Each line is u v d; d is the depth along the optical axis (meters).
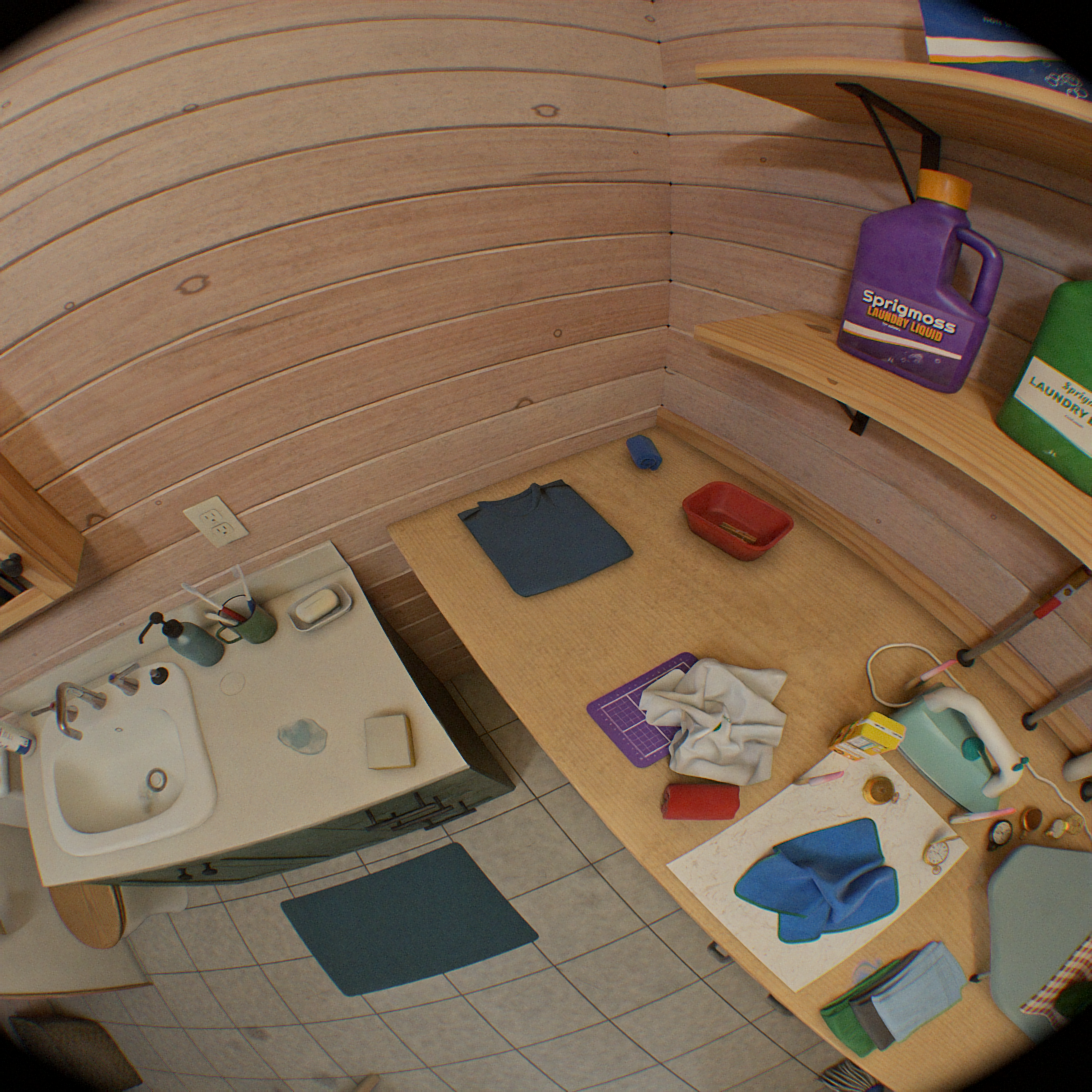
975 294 0.271
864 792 0.446
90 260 0.310
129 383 0.464
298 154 0.342
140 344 0.436
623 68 0.351
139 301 0.393
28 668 0.638
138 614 0.735
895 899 0.318
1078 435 0.225
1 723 0.543
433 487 0.904
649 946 0.848
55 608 0.609
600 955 0.843
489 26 0.240
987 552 0.502
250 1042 0.470
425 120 0.365
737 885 0.395
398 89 0.307
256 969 0.755
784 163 0.396
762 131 0.370
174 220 0.336
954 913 0.265
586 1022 0.648
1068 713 0.383
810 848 0.412
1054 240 0.182
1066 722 0.386
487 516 0.883
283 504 0.756
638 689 0.620
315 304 0.531
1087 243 0.146
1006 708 0.475
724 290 0.679
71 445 0.466
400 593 1.100
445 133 0.393
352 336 0.597
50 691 0.688
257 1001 0.642
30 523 0.431
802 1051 0.382
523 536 0.838
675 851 0.448
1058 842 0.267
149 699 0.703
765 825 0.451
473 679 1.590
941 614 0.610
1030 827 0.307
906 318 0.337
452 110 0.363
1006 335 0.325
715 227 0.590
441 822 0.925
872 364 0.412
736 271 0.628
